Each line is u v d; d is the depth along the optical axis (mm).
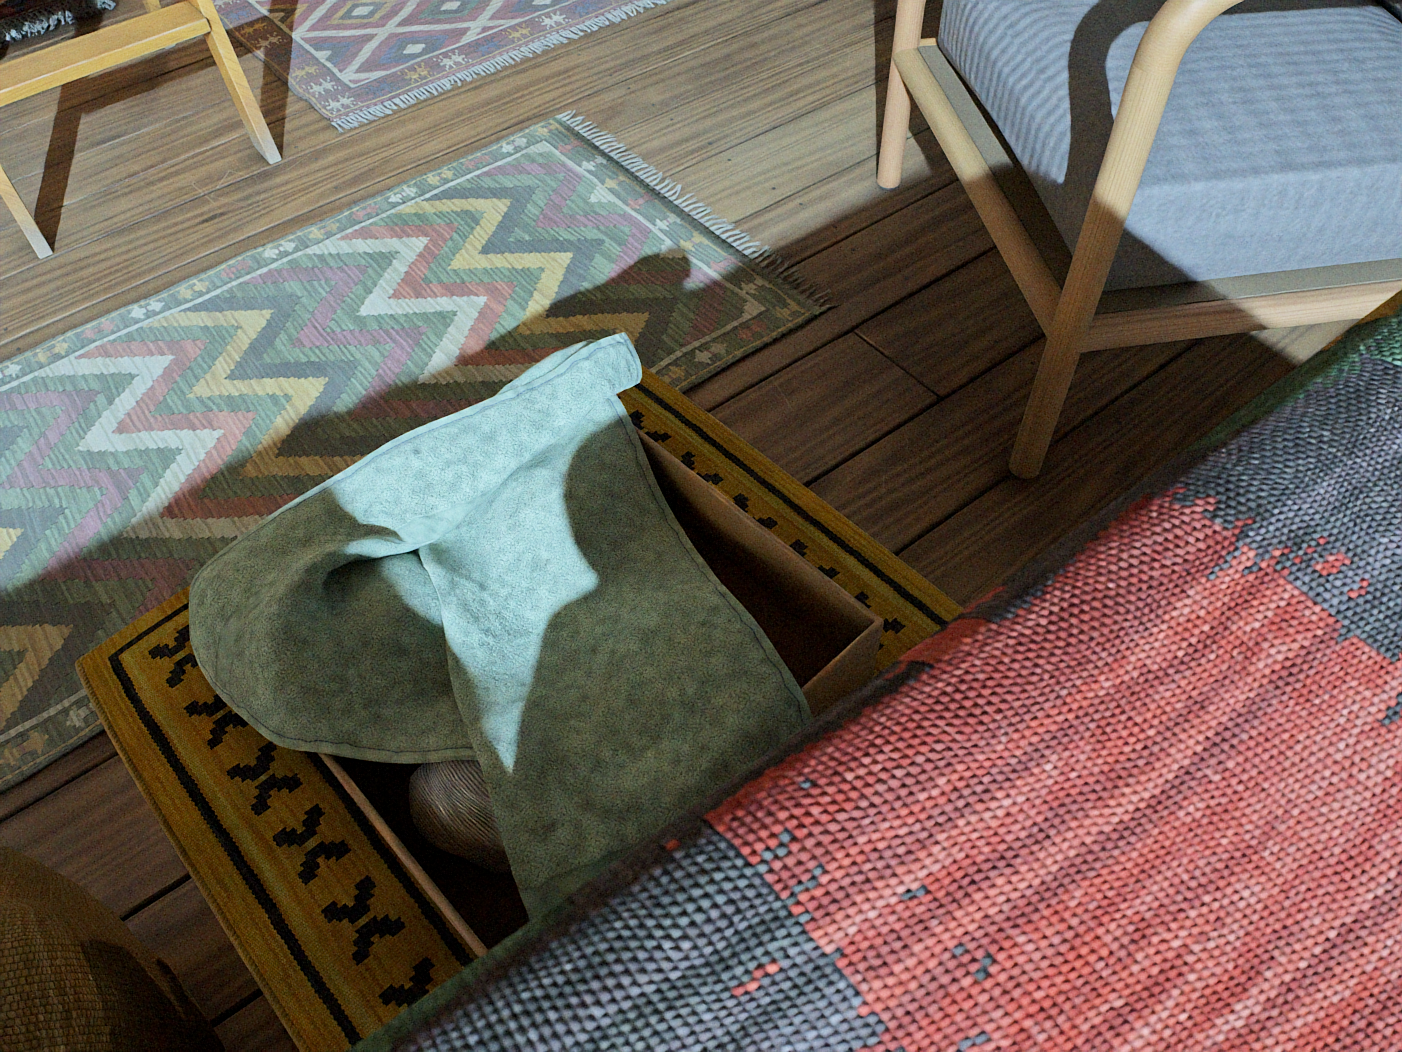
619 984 186
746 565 721
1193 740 213
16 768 1050
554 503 688
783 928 191
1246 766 209
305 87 1891
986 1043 179
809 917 192
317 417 1354
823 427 1325
